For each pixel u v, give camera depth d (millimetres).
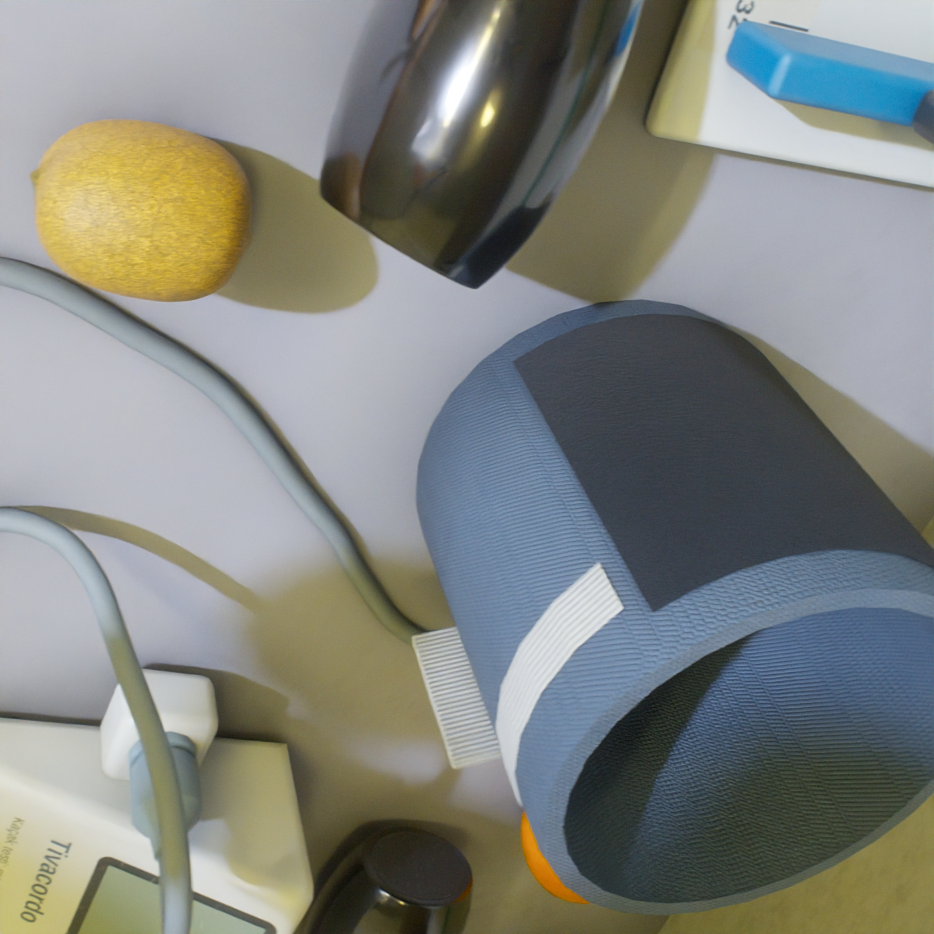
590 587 275
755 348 356
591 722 260
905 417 416
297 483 354
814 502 275
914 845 453
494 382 341
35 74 269
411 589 403
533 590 290
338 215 311
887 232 363
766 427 299
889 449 424
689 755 362
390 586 400
